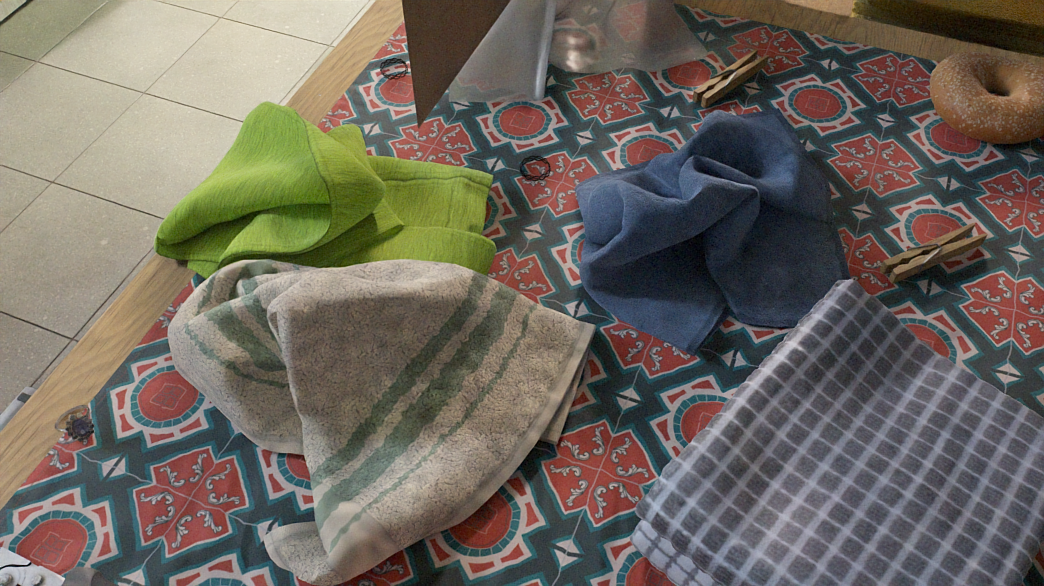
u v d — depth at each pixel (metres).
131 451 0.506
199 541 0.473
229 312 0.510
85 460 0.503
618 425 0.512
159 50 2.159
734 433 0.423
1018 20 0.856
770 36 0.730
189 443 0.508
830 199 0.609
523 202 0.620
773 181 0.601
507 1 0.248
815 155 0.644
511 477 0.493
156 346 0.550
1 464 0.503
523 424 0.502
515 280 0.578
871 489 0.412
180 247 0.593
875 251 0.589
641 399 0.522
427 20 0.206
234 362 0.498
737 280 0.567
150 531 0.477
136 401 0.526
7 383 1.583
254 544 0.471
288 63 2.121
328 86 0.700
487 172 0.638
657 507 0.415
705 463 0.414
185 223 0.579
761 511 0.408
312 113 0.681
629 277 0.572
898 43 0.723
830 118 0.668
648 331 0.545
